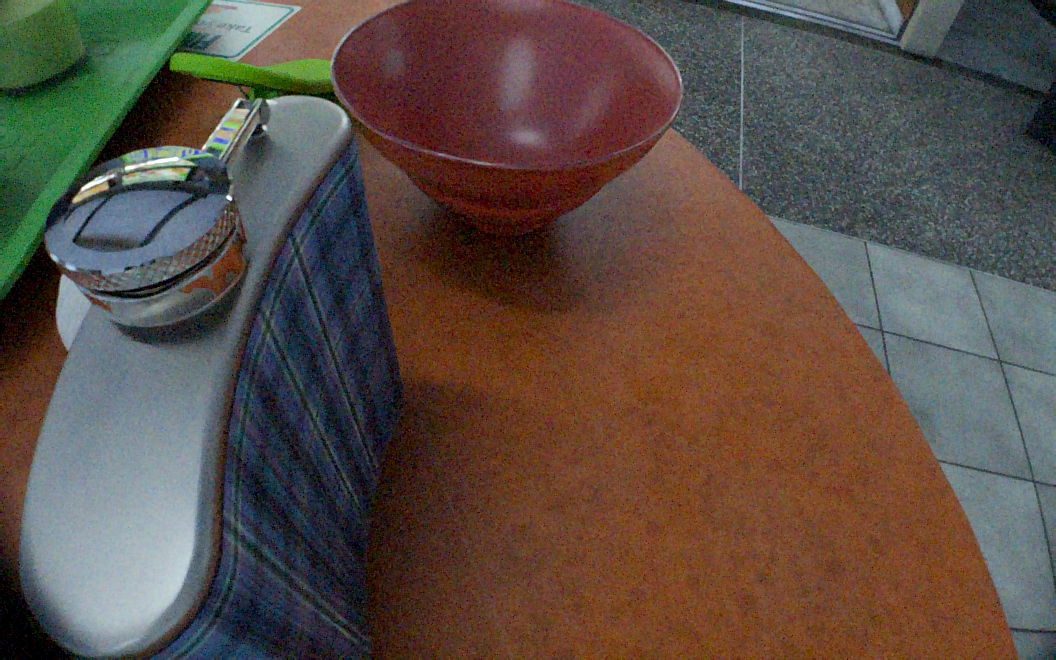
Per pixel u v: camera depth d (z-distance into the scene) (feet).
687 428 0.575
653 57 0.701
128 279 0.181
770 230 0.804
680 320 0.671
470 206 0.615
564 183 0.536
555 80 0.786
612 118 0.734
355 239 0.351
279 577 0.223
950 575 0.493
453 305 0.647
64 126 0.759
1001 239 4.954
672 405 0.591
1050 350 4.063
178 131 0.806
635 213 0.794
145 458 0.176
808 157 5.431
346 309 0.358
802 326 0.687
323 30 1.058
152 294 0.192
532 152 0.782
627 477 0.532
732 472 0.547
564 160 0.761
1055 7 10.343
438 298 0.651
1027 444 3.452
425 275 0.672
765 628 0.452
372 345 0.422
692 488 0.532
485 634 0.428
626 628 0.443
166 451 0.179
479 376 0.588
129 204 0.192
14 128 0.746
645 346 0.639
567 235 0.748
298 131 0.305
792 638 0.447
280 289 0.259
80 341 0.202
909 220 4.951
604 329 0.649
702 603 0.462
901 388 3.666
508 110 0.795
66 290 0.461
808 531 0.514
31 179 0.678
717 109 5.837
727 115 5.779
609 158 0.525
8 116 0.764
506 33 0.777
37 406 0.495
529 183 0.523
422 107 0.730
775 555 0.495
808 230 4.671
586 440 0.553
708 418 0.586
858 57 7.293
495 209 0.612
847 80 6.746
